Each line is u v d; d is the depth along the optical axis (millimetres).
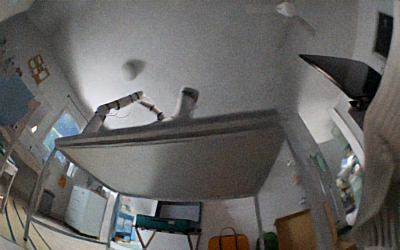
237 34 1633
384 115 151
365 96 398
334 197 1232
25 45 650
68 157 729
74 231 1033
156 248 1272
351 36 1235
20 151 608
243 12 1406
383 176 110
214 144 565
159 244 1319
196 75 2091
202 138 489
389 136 132
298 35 1523
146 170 757
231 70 2027
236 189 986
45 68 1278
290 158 1935
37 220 244
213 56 1875
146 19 1442
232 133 471
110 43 1606
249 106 2512
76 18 1147
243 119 456
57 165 1494
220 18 1485
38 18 650
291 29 1480
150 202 3836
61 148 616
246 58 1879
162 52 1810
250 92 2299
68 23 1148
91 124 755
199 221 1426
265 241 1044
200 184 887
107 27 1416
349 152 3701
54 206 1131
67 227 1006
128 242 2003
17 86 266
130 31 1531
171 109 2561
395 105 105
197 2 1330
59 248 312
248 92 2300
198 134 502
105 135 522
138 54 1798
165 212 1613
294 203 1422
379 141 167
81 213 1237
